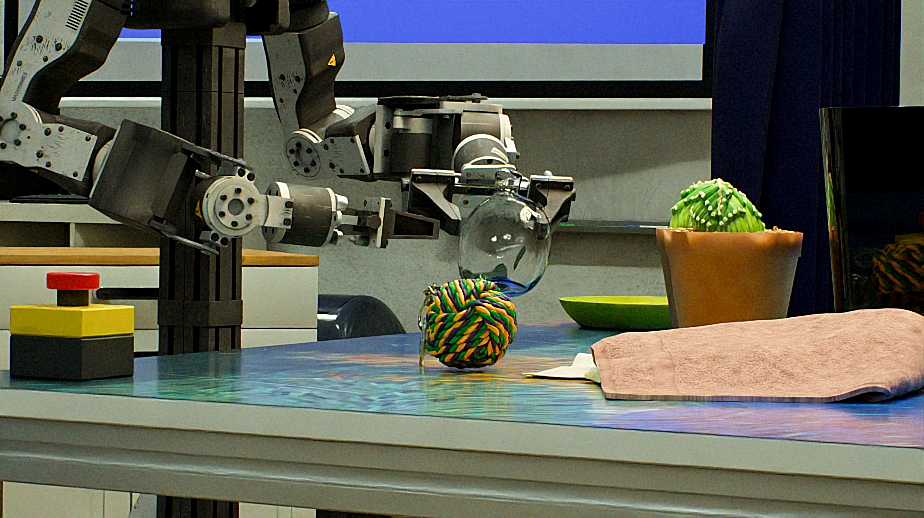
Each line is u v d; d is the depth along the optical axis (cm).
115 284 473.9
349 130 255.5
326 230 222.0
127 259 474.7
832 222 213.4
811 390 173.7
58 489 471.1
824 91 313.4
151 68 655.9
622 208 629.0
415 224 222.7
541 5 618.1
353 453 159.6
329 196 222.6
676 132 620.8
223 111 239.8
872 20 328.7
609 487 150.9
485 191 239.8
